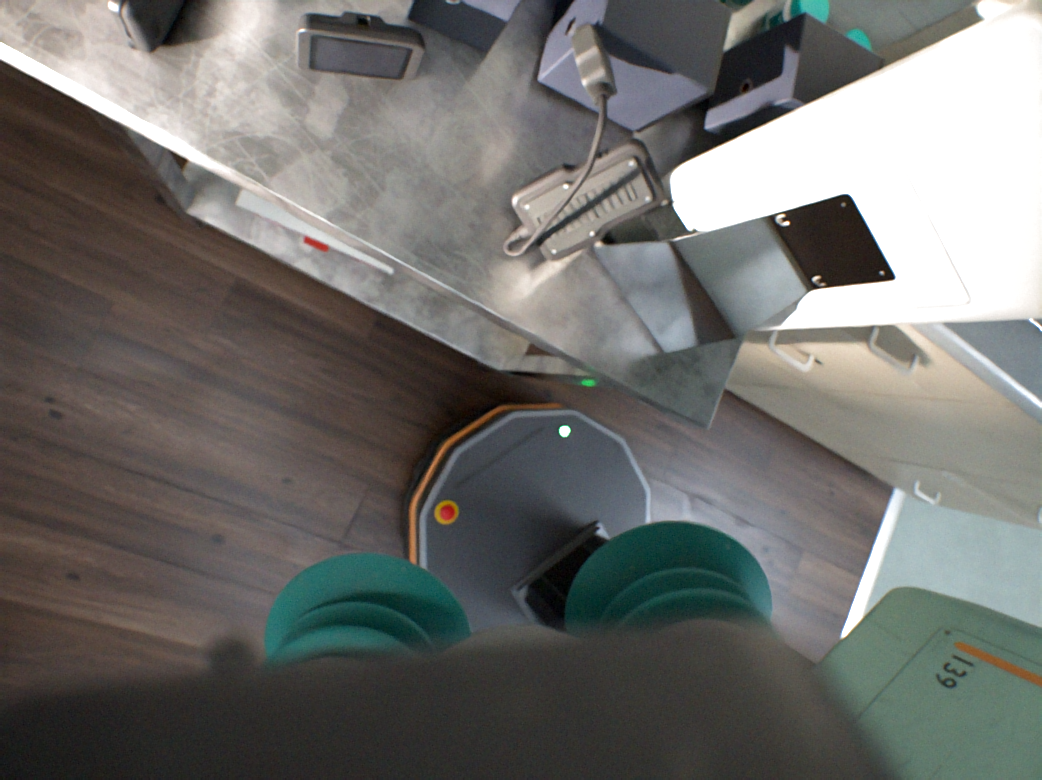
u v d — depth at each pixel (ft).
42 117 3.691
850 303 1.476
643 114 1.927
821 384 4.101
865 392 3.874
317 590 0.289
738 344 2.288
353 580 0.288
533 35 1.918
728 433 5.836
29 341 3.714
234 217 3.535
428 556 3.884
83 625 3.885
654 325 2.044
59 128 3.726
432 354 4.685
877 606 1.836
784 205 1.409
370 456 4.537
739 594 0.274
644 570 0.285
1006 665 1.492
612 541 0.293
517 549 4.122
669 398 2.178
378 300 3.873
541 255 1.961
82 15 1.468
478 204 1.872
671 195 1.744
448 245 1.841
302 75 1.663
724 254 1.585
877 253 1.309
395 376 4.583
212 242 4.073
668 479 5.589
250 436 4.214
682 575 0.271
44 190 3.710
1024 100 0.946
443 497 3.906
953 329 2.564
